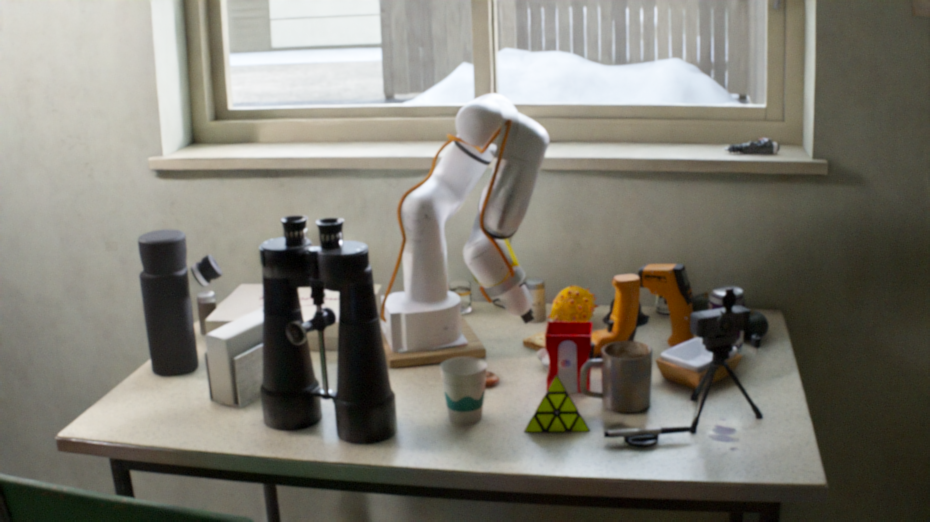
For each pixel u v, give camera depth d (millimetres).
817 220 2041
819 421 2164
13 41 2257
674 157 2047
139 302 2389
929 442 2129
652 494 1430
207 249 2314
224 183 2259
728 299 1533
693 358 1789
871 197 2006
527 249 2174
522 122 1757
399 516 2425
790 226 2056
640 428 1585
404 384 1785
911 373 2094
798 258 2071
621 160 2061
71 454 2566
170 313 1809
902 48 1908
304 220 1538
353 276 1507
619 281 1806
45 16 2223
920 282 2035
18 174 2355
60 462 2582
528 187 1790
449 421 1636
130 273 2371
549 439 1562
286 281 1570
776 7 2063
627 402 1630
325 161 2177
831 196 2022
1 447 2611
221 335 1681
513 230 1904
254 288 2133
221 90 2420
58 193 2348
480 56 2245
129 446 1575
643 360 1615
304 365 1608
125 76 2229
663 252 2122
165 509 1169
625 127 2221
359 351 1534
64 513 1213
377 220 2217
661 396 1697
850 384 2127
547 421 1585
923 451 2138
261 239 2281
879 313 2071
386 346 1913
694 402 1668
